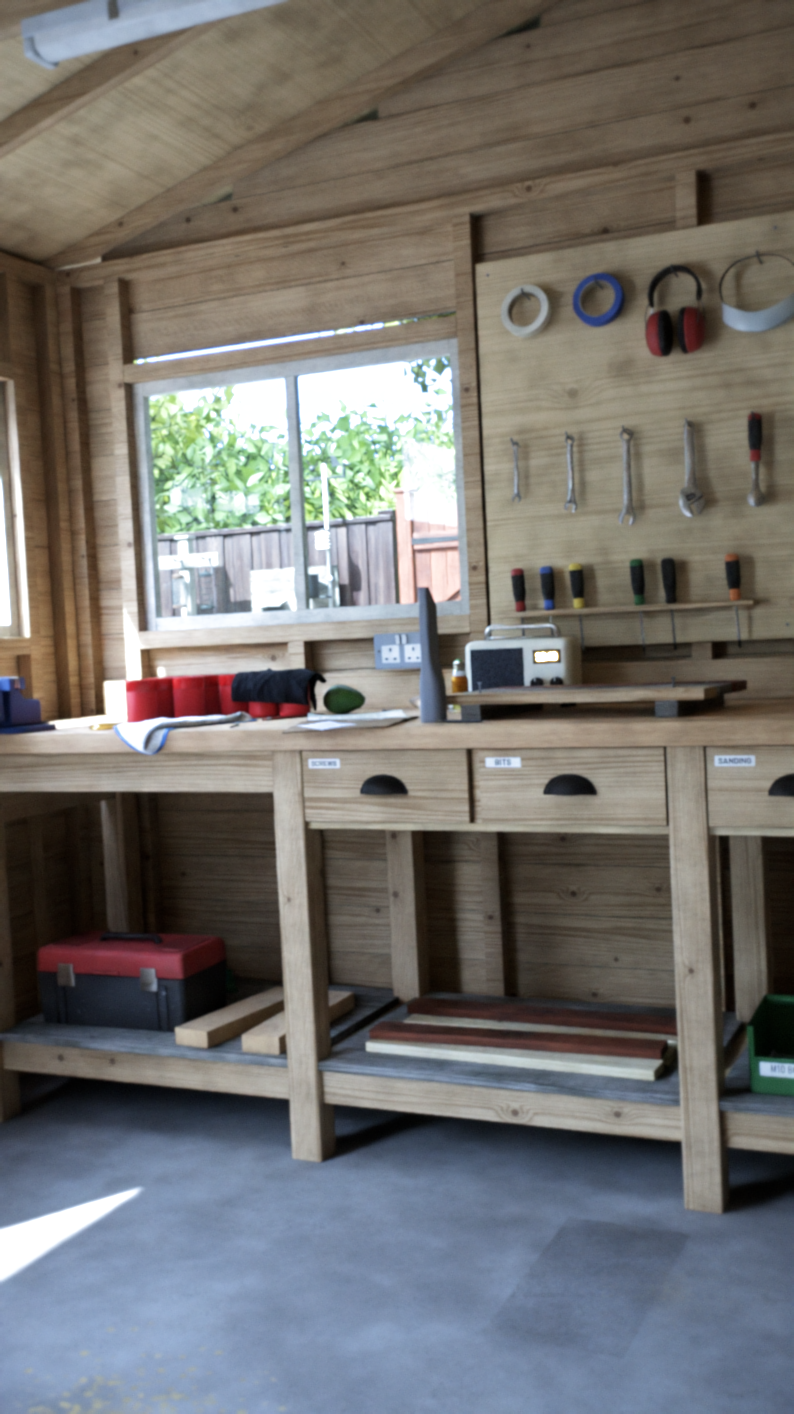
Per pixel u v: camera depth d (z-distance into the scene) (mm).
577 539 3215
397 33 3205
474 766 2716
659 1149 2885
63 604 3796
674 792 2541
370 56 3264
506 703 2766
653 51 3135
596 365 3171
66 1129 3180
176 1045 3068
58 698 3824
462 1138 2999
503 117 3288
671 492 3119
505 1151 2913
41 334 3767
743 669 3073
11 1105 3279
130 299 3749
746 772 2484
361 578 8484
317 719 3029
